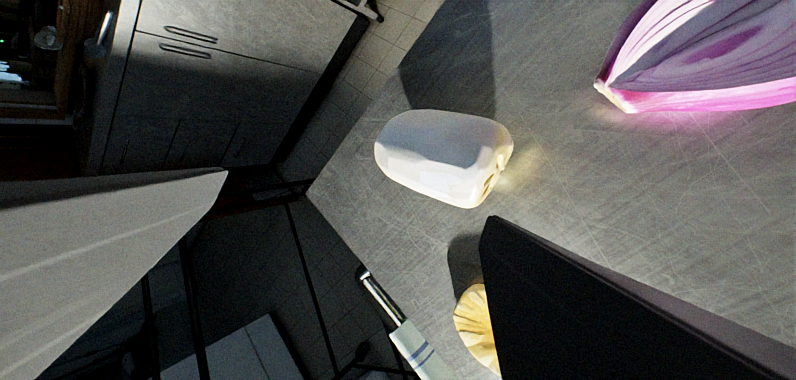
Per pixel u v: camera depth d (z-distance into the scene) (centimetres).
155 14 88.5
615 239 14.2
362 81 151.5
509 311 5.2
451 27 19.8
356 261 151.1
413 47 21.6
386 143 14.9
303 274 177.4
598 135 14.7
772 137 11.4
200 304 267.8
